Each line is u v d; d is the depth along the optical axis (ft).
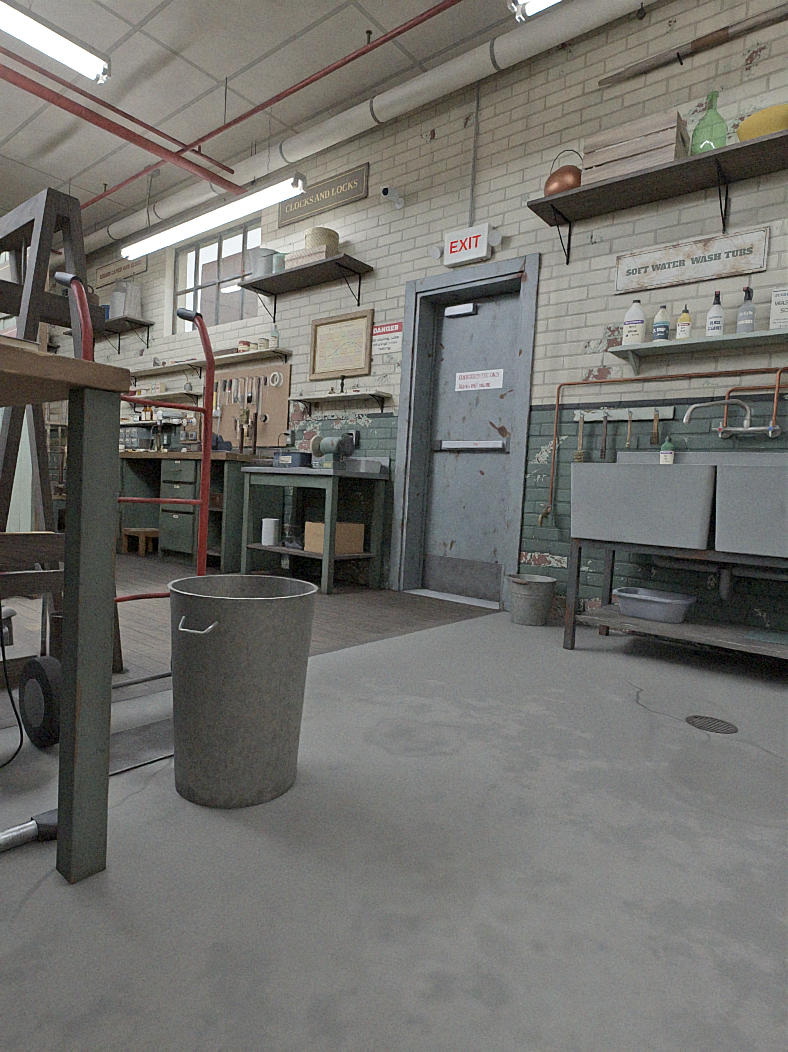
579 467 8.994
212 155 16.742
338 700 6.462
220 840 3.817
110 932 2.996
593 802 4.574
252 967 2.829
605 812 4.436
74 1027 2.471
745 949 3.128
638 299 10.475
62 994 2.624
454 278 12.770
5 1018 2.494
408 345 13.554
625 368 10.615
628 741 5.794
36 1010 2.539
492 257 12.264
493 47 11.197
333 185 15.011
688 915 3.365
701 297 9.854
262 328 16.851
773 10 8.962
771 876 3.770
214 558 16.102
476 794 4.594
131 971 2.767
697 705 6.973
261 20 11.767
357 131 13.702
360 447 14.577
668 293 10.164
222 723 4.123
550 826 4.203
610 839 4.083
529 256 11.684
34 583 6.211
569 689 7.296
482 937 3.107
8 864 3.468
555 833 4.118
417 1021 2.591
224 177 16.432
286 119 14.903
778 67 9.151
